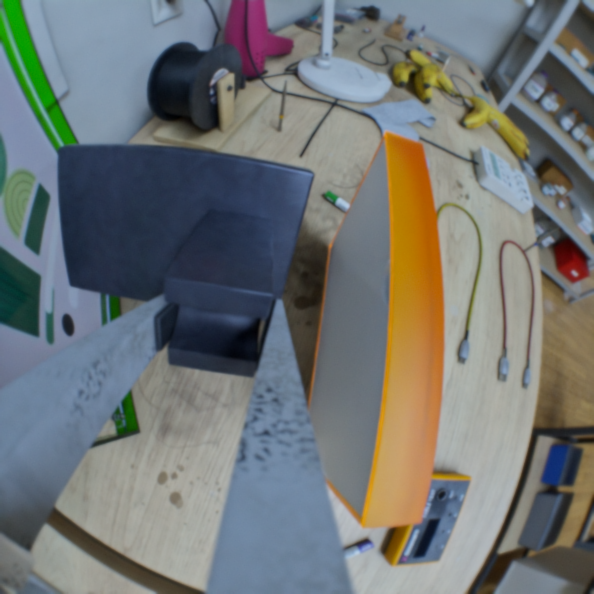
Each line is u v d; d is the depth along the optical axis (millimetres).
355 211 207
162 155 108
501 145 469
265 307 78
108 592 129
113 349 59
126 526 175
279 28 535
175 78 232
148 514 186
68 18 103
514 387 276
